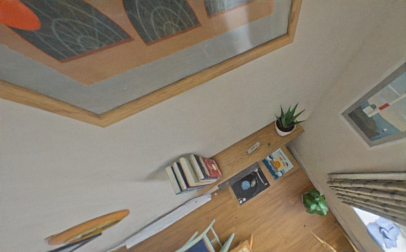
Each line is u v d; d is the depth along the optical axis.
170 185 0.750
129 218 0.868
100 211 0.550
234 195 1.378
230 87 0.342
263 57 0.316
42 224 0.416
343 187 1.126
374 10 0.398
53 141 0.228
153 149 0.389
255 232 1.925
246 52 0.264
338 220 1.961
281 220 1.974
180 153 0.497
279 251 1.862
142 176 0.490
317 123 1.156
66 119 0.210
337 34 0.398
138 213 0.883
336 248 1.882
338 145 1.058
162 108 0.285
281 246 1.879
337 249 1.879
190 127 0.395
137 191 0.578
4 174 0.236
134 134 0.304
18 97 0.154
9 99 0.153
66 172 0.296
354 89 0.693
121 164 0.369
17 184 0.263
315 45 0.385
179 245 1.867
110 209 0.587
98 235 0.771
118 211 0.643
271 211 2.008
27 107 0.178
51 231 0.480
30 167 0.247
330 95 0.859
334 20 0.341
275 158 1.482
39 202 0.331
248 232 1.923
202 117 0.385
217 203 2.030
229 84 0.331
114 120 0.232
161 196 0.838
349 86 0.709
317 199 1.574
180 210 1.456
